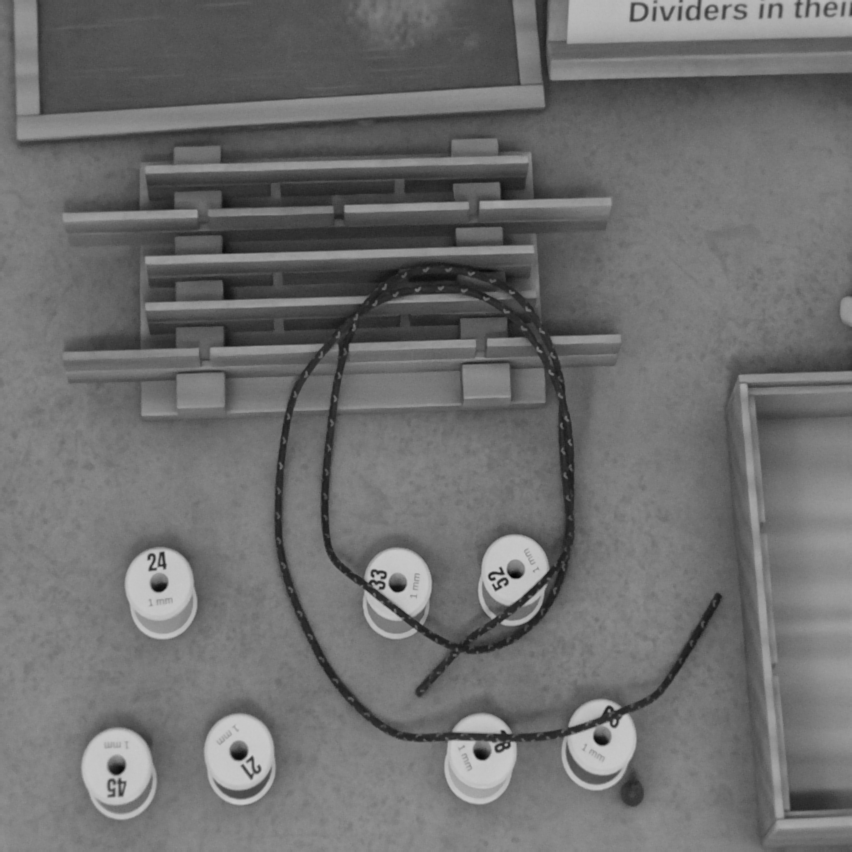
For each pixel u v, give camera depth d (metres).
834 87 1.285
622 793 1.160
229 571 1.192
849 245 1.258
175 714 1.169
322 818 1.156
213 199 1.230
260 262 1.203
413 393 1.215
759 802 1.163
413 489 1.208
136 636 1.180
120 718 1.167
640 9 1.251
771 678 1.141
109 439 1.210
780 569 1.198
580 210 1.222
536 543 1.167
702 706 1.180
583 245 1.252
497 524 1.204
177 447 1.210
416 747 1.169
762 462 1.214
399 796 1.161
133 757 1.127
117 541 1.194
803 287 1.249
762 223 1.259
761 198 1.264
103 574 1.189
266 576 1.192
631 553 1.203
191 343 1.206
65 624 1.180
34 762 1.159
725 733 1.177
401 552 1.162
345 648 1.182
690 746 1.174
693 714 1.179
